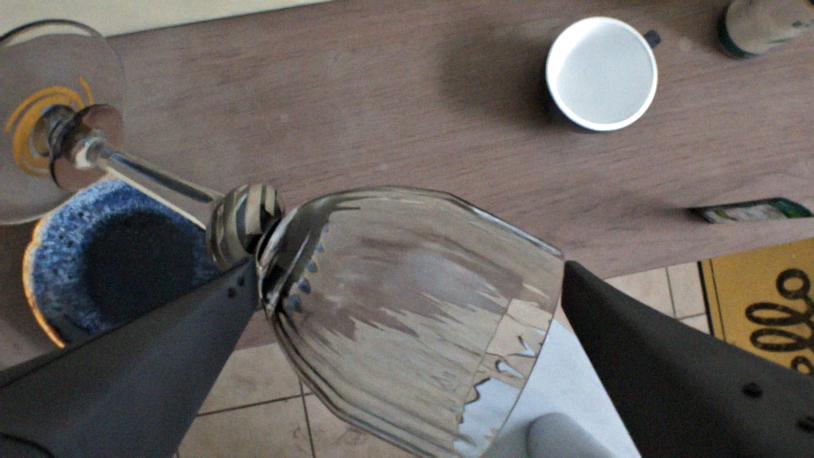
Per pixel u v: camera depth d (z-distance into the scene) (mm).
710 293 1266
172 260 403
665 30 448
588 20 383
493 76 438
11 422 72
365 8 433
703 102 448
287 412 1205
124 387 86
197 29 424
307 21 429
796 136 453
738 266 1272
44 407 76
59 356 92
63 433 72
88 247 400
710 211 417
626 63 411
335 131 428
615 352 117
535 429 1196
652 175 444
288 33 428
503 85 438
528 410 1225
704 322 1271
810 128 454
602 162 442
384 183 430
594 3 445
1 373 86
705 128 448
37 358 92
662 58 447
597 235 440
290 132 426
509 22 440
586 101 435
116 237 401
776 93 453
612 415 1237
